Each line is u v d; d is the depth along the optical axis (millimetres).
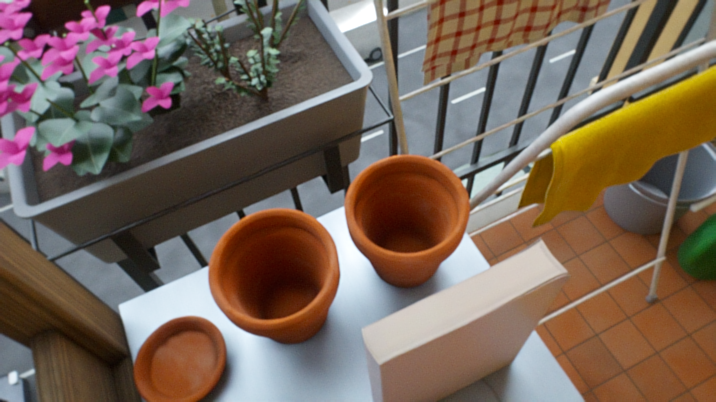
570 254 1462
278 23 565
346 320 509
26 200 506
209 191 568
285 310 510
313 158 637
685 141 670
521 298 318
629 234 1484
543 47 1016
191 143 556
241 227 455
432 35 774
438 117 1051
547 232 1504
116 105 493
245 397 476
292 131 574
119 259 625
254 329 407
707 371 1276
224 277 453
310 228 458
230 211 650
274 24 567
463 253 540
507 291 317
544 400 460
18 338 408
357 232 443
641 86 405
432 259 433
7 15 474
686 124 629
